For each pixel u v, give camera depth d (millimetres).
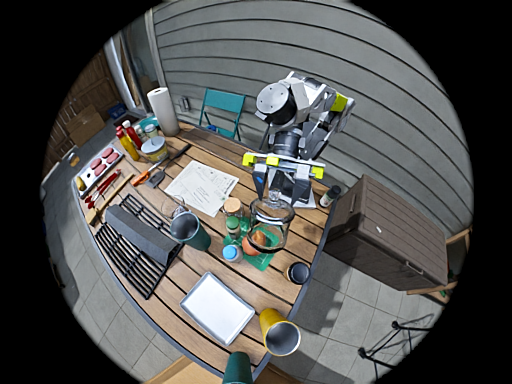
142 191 561
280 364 688
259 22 572
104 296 752
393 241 671
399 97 519
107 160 622
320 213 577
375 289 999
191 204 548
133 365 491
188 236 428
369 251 804
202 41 810
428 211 821
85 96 1464
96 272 840
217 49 835
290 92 190
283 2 410
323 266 1119
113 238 432
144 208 507
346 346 741
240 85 1034
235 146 757
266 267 450
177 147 728
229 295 391
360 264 996
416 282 704
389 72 457
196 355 280
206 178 620
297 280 343
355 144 919
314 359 702
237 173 654
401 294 945
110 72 1629
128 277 371
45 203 1012
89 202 493
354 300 957
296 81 181
